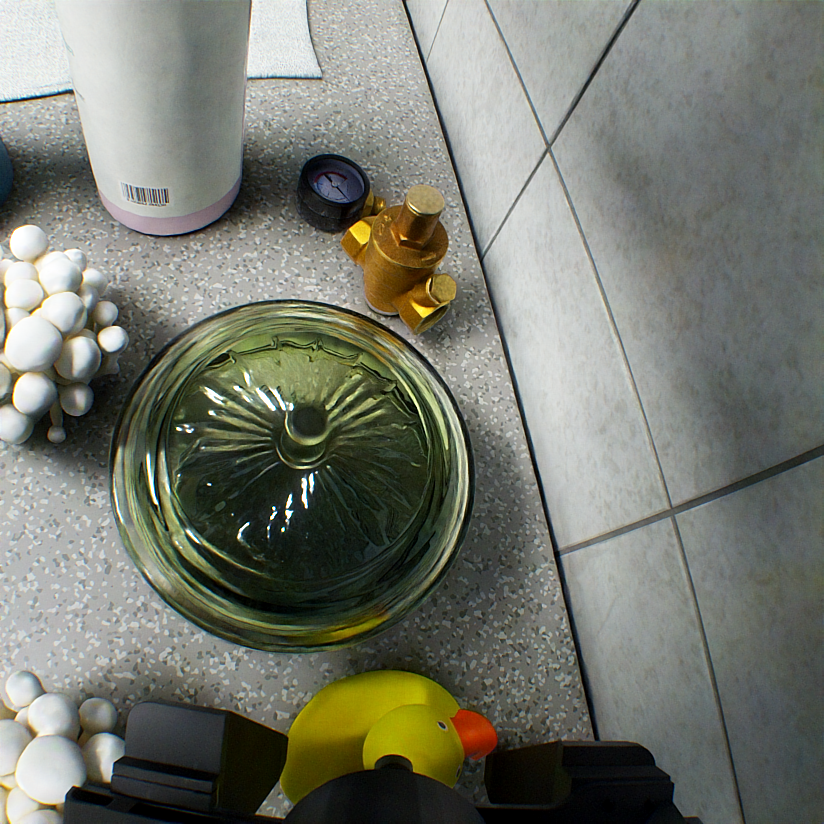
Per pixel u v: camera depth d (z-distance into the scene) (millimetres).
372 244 301
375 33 457
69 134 350
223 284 338
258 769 186
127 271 325
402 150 411
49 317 229
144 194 301
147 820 132
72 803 132
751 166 190
